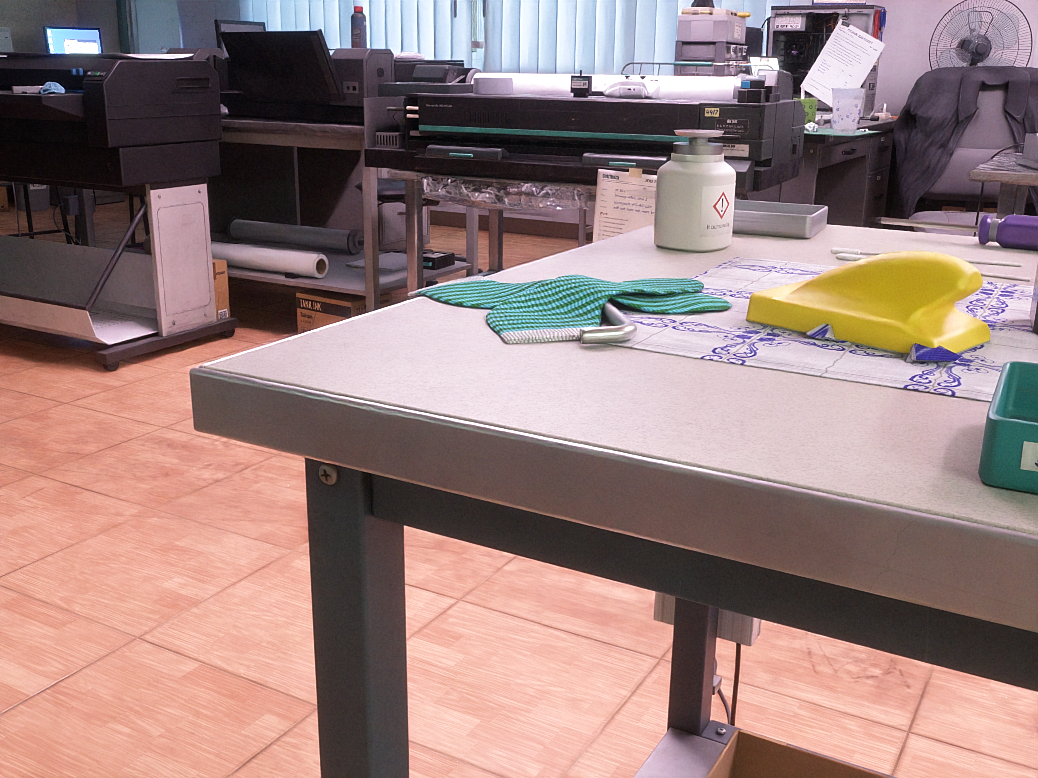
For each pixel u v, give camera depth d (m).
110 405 3.047
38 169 3.453
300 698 1.662
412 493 0.559
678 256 0.884
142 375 3.338
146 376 3.328
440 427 0.479
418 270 3.239
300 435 0.523
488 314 0.663
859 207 4.074
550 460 0.454
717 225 0.898
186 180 3.514
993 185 3.933
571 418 0.479
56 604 1.937
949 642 0.435
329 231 4.233
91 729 1.578
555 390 0.519
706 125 2.678
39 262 3.984
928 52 4.870
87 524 2.270
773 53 4.531
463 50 5.978
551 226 6.056
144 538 2.208
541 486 0.459
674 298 0.706
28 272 4.030
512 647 1.815
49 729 1.576
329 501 0.581
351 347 0.592
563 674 1.737
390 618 0.612
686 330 0.635
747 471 0.419
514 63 5.837
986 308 0.702
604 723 1.609
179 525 2.271
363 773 0.623
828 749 1.554
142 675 1.718
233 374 0.542
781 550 0.411
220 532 2.241
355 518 0.574
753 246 0.937
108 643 1.810
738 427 0.470
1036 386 0.473
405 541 2.210
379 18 6.195
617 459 0.437
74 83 3.291
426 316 0.666
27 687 1.680
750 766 1.126
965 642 0.432
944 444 0.452
